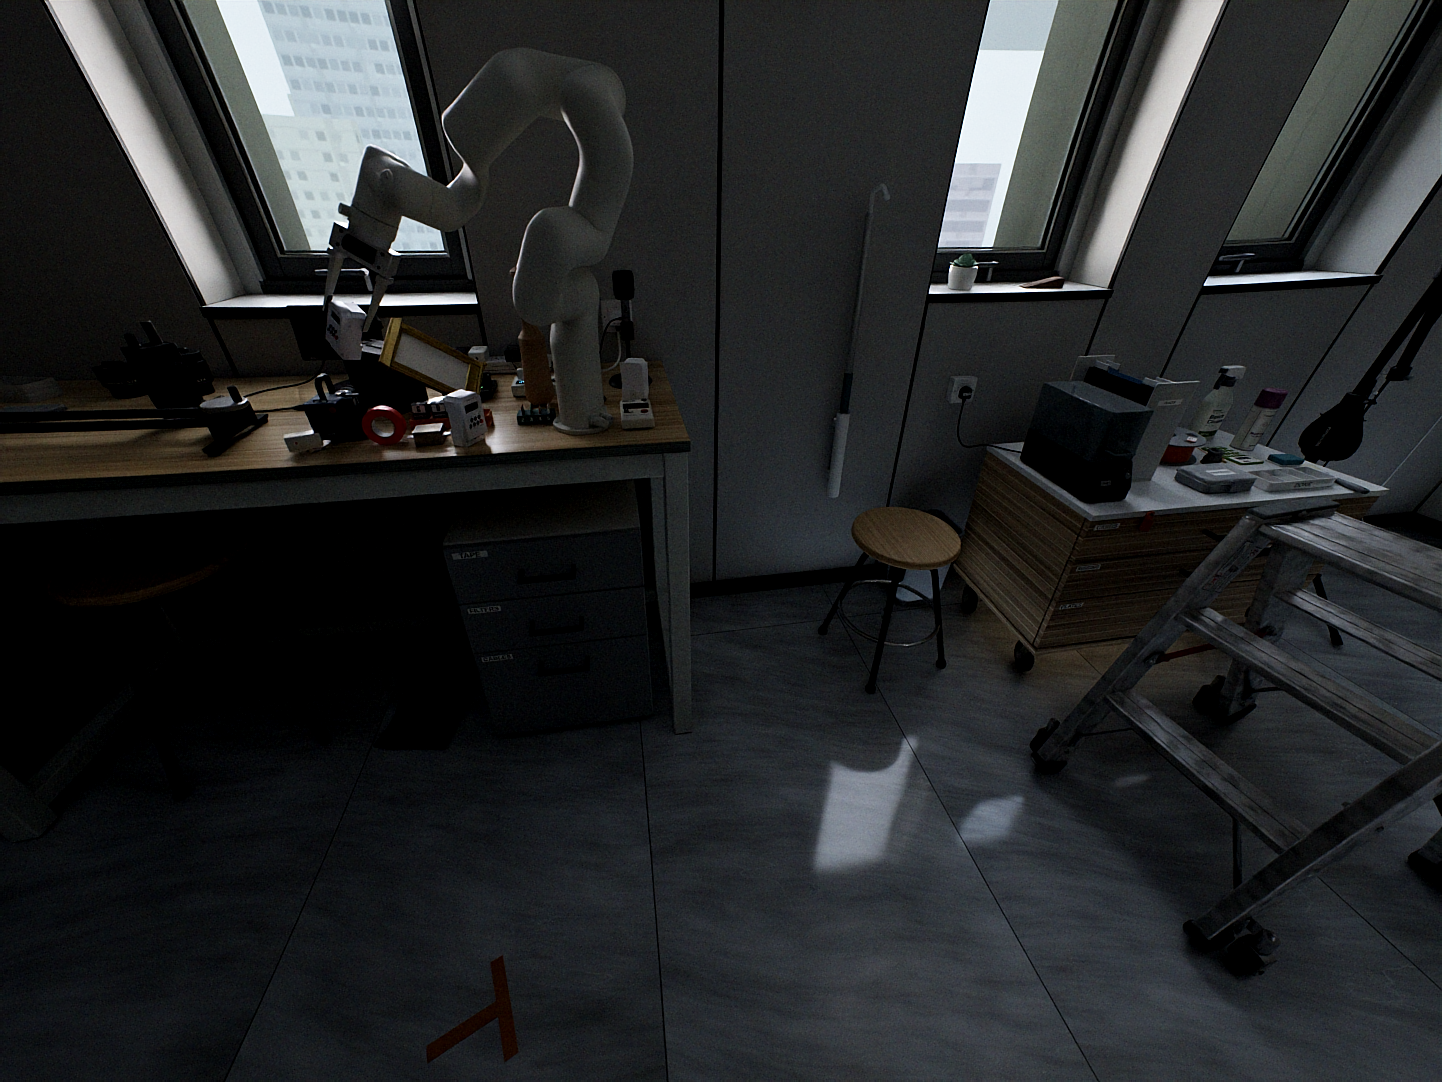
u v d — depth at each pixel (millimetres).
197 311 1371
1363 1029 1079
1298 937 1192
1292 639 1947
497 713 1488
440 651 1760
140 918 1203
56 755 1425
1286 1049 1048
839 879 1253
